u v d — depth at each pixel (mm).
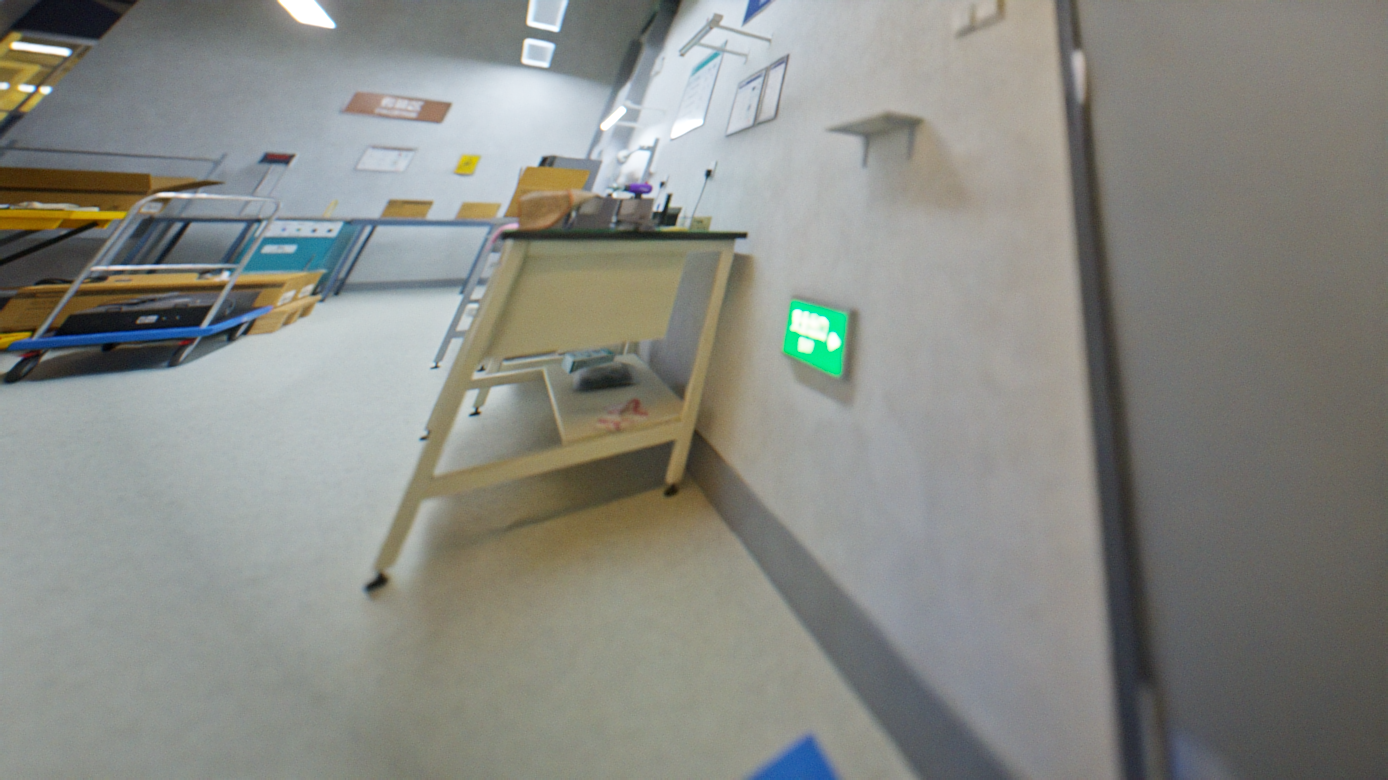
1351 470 488
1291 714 464
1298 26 661
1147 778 517
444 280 5822
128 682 822
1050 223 853
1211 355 609
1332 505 489
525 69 7014
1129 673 557
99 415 1925
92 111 4648
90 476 1472
